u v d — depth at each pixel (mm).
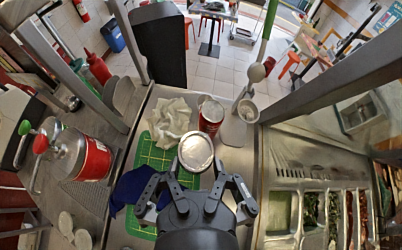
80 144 181
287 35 2881
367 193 286
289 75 1955
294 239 238
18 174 205
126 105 383
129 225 244
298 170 334
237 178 138
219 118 263
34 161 252
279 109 253
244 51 2086
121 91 341
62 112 361
